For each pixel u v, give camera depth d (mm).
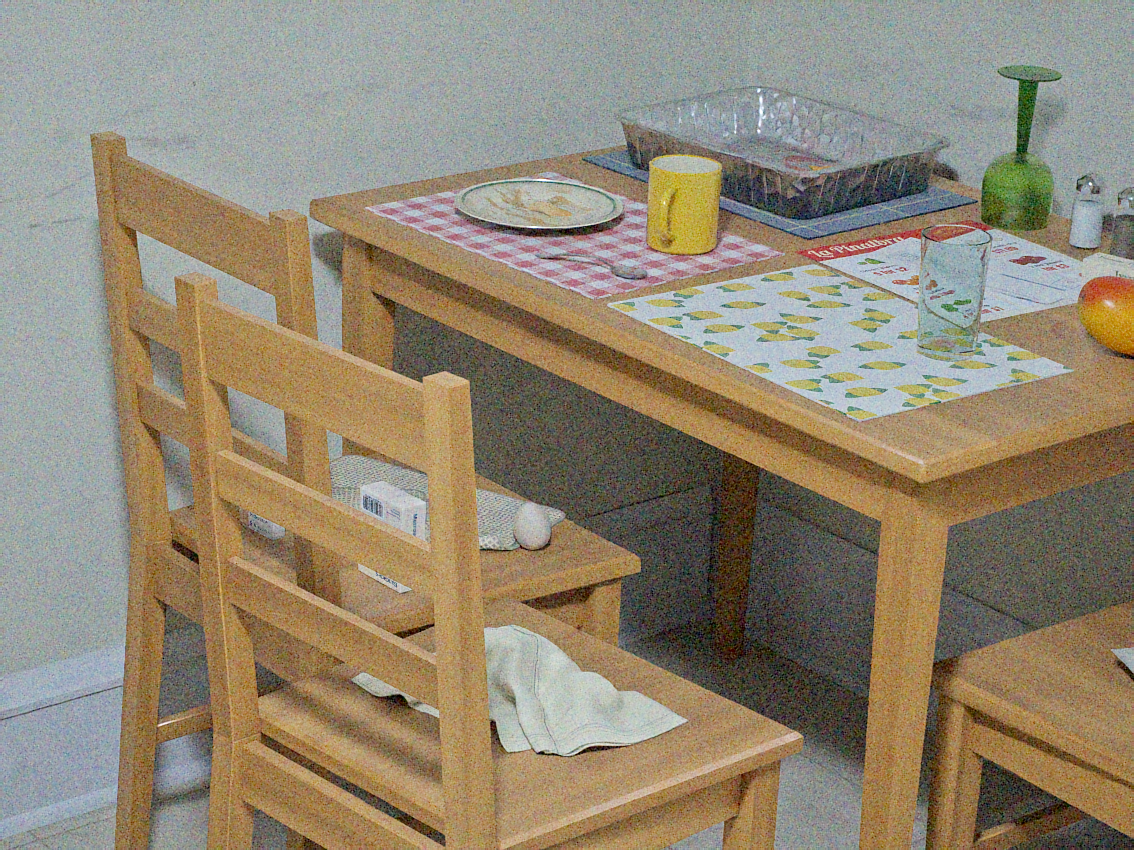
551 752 2726
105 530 3425
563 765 2705
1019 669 2947
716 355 2904
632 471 3966
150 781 3306
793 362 2889
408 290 3311
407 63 3504
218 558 2682
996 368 2899
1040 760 2877
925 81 3621
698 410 2950
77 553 3409
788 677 3950
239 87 3357
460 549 2412
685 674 3945
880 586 2777
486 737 2503
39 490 3348
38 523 3361
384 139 3516
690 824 2754
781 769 3693
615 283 3107
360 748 2719
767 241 3288
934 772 2982
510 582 3097
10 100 3168
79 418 3353
